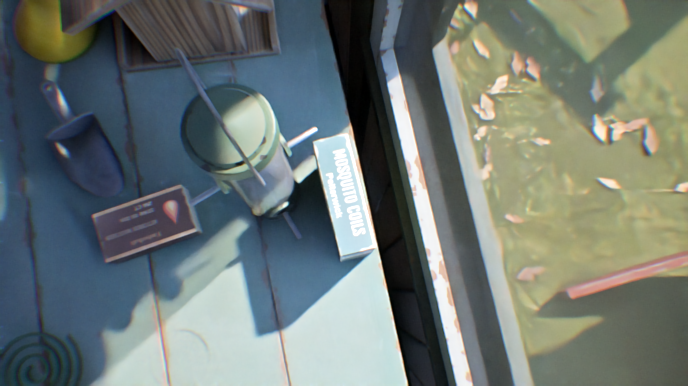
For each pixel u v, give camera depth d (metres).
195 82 0.318
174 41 0.695
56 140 0.720
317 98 0.754
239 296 0.710
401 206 0.754
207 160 0.421
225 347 0.700
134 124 0.743
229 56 0.749
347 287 0.715
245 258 0.718
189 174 0.734
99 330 0.700
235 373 0.695
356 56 0.969
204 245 0.720
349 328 0.707
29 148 0.734
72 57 0.751
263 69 0.759
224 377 0.694
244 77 0.757
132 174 0.732
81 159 0.730
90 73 0.753
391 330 0.708
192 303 0.708
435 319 0.715
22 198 0.724
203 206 0.728
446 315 0.673
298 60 0.762
